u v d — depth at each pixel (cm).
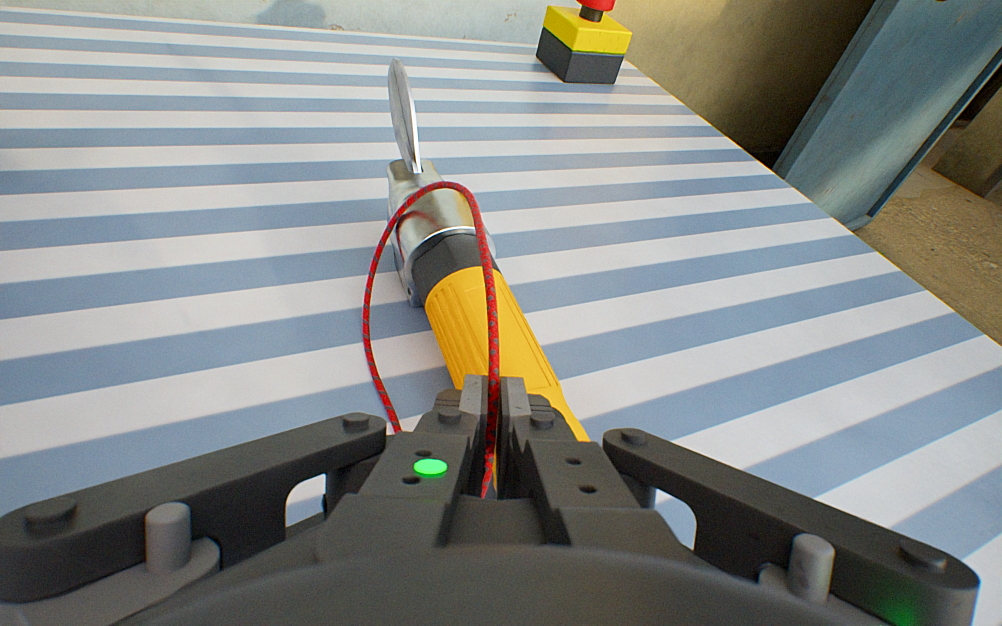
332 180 34.4
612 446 10.4
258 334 24.5
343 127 39.5
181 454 19.8
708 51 123.8
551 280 31.8
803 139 120.0
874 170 173.6
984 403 32.1
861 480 25.8
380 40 53.4
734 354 30.5
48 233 26.2
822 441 27.1
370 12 85.9
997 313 187.3
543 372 20.8
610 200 40.1
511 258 32.5
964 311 183.1
